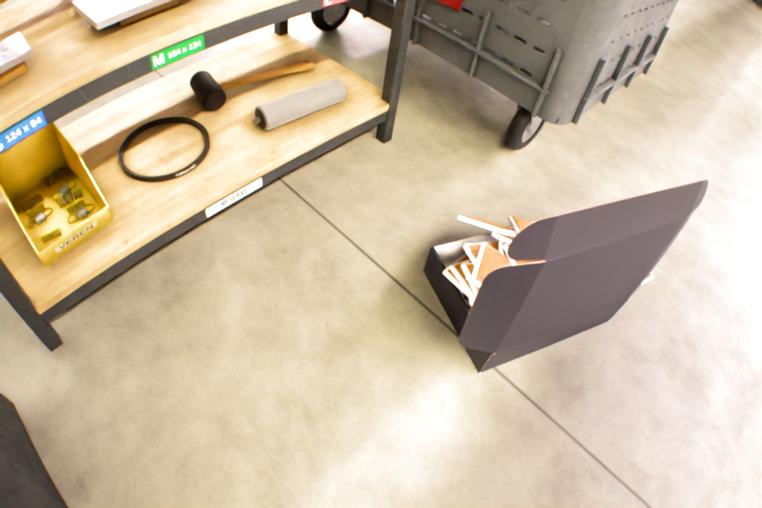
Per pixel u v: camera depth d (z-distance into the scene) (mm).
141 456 704
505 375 867
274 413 778
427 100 1309
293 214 1017
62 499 633
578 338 930
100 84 544
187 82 1057
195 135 952
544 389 859
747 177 1379
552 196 1151
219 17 611
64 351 779
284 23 1192
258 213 1008
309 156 1000
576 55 847
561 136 1302
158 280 888
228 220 988
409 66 1404
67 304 743
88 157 889
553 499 747
